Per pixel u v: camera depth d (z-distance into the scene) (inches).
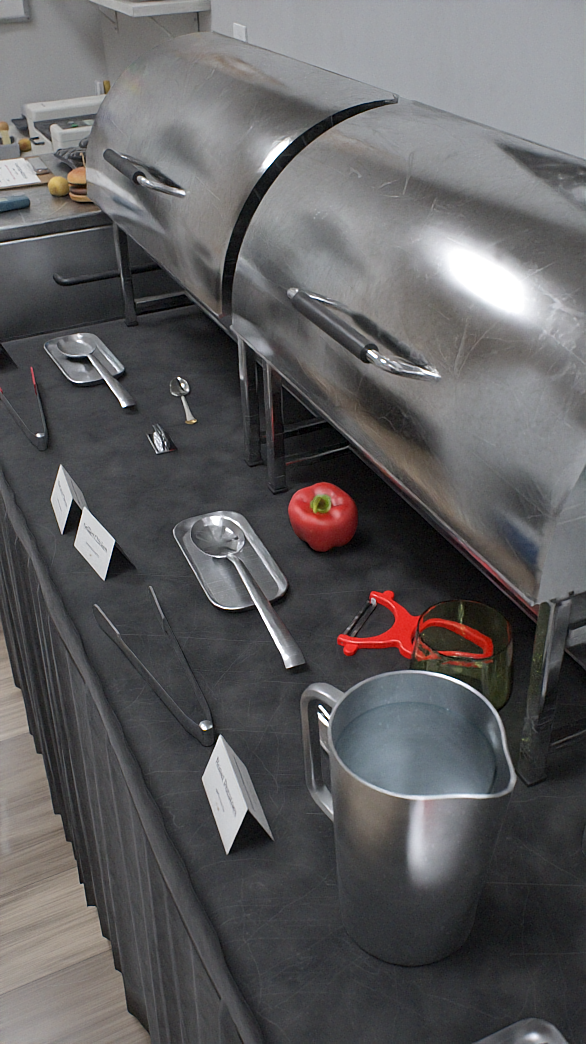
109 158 57.05
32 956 63.85
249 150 48.52
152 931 44.56
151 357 68.07
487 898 32.69
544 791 36.28
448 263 35.10
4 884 68.36
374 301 37.40
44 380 65.57
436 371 33.88
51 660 53.48
